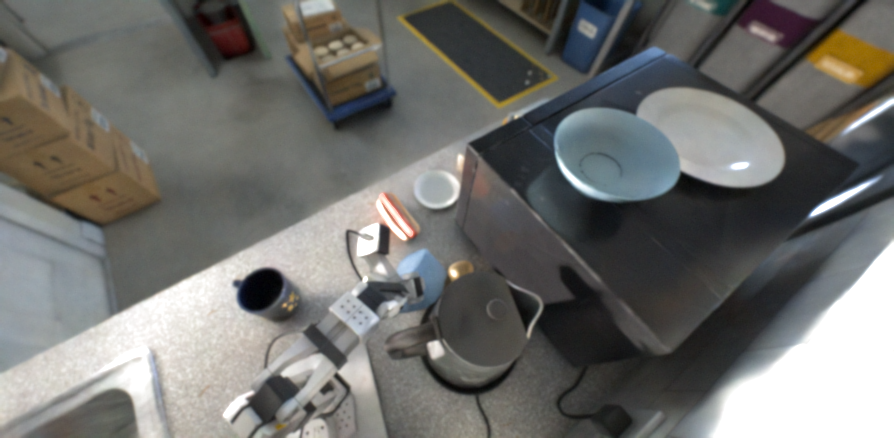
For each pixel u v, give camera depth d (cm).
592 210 41.4
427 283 59.0
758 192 43.1
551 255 42.6
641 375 51.5
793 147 47.4
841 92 149.8
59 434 54.7
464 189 56.3
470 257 66.5
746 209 41.7
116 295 151.5
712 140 47.2
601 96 52.8
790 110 167.1
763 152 44.9
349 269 64.9
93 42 254.4
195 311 60.3
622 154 43.0
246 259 65.8
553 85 233.4
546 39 263.3
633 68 57.0
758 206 41.9
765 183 43.9
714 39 177.0
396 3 290.1
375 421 50.6
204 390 53.6
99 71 236.5
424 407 52.8
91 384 53.8
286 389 31.6
